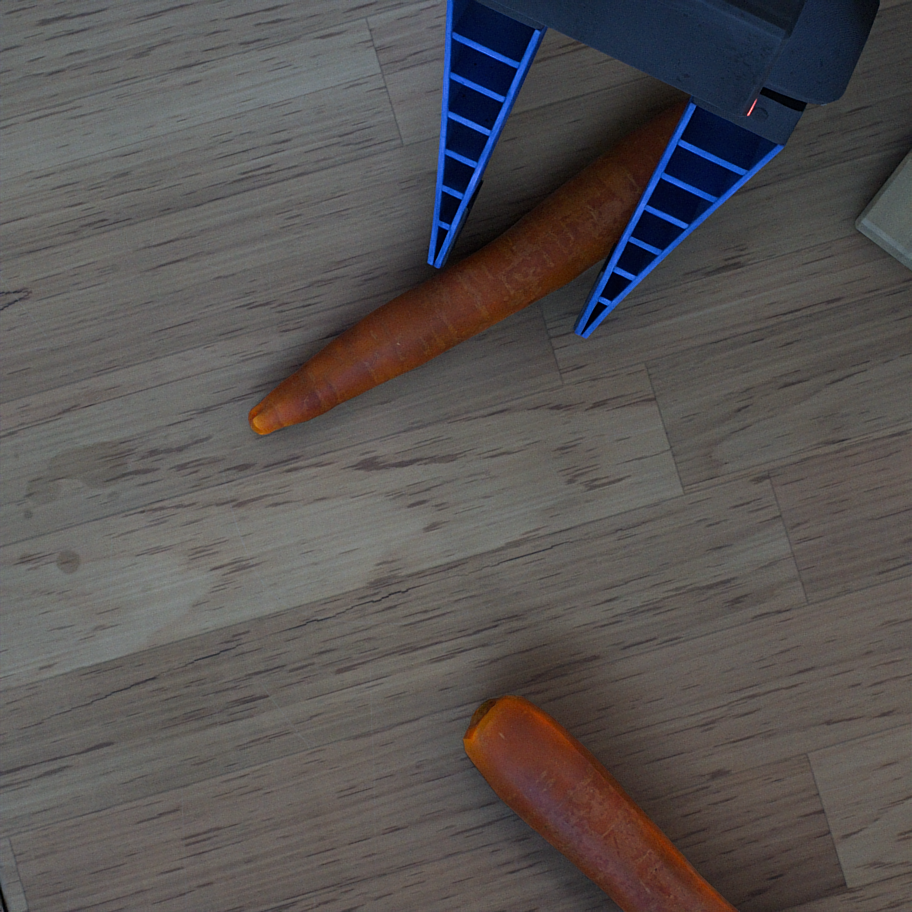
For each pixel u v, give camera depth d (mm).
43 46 759
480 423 746
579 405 747
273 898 734
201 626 742
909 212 737
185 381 749
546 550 743
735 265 750
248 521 745
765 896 733
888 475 744
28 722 740
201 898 734
